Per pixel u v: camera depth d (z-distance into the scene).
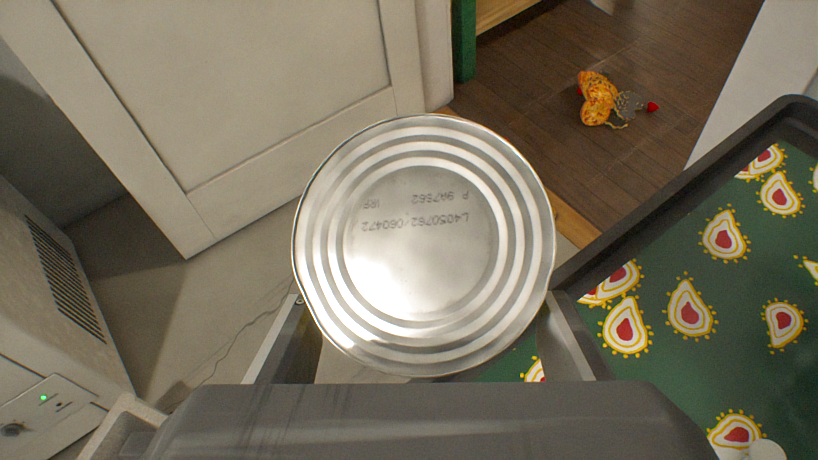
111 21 1.068
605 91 1.797
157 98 1.237
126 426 1.207
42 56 1.025
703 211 0.570
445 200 0.151
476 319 0.145
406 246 0.150
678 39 2.017
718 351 0.482
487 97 1.924
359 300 0.150
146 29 1.119
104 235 1.721
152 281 1.602
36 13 0.971
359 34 1.451
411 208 0.152
